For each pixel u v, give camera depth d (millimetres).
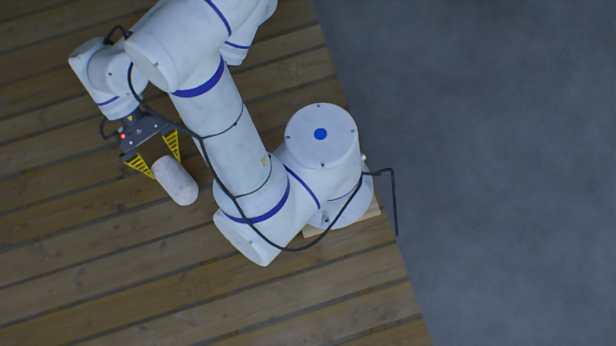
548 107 3796
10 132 3003
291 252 2797
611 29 3893
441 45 3927
